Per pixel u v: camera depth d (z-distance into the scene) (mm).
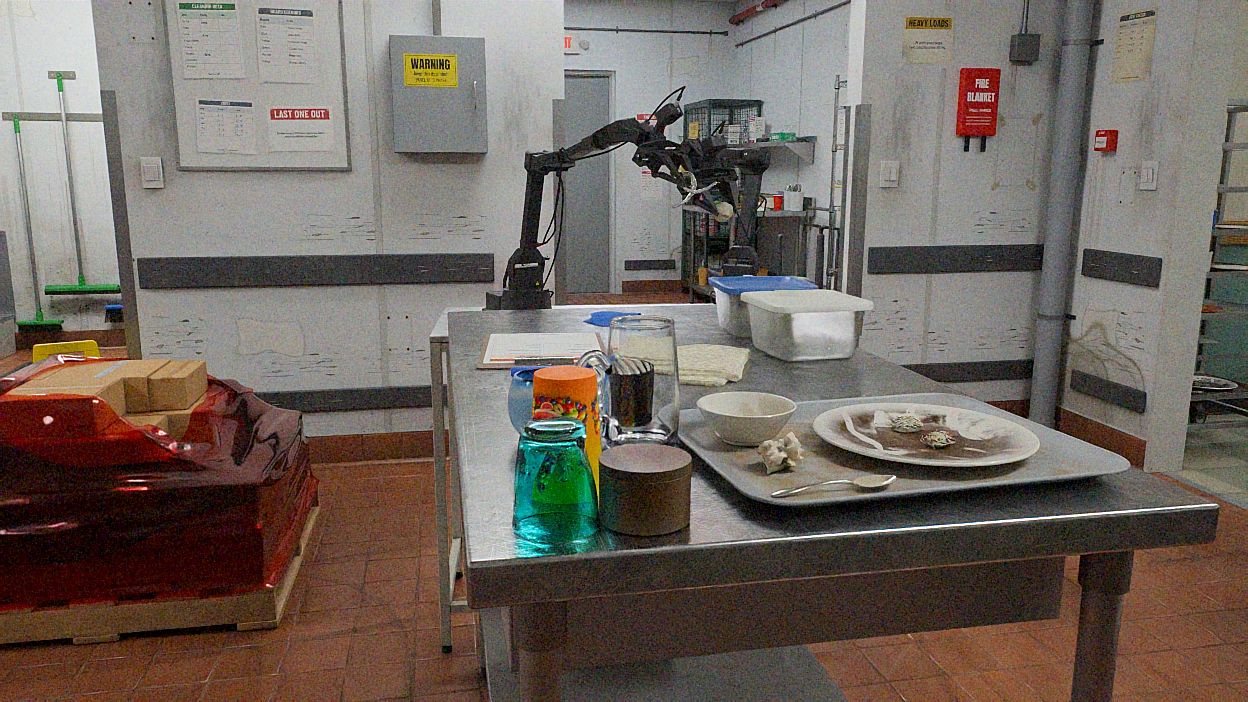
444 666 2326
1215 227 4036
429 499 3482
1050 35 4153
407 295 3803
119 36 3418
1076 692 1040
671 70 8731
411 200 3735
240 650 2401
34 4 5831
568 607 979
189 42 3456
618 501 855
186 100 3492
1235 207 4514
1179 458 3829
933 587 1066
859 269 4180
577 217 8926
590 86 8718
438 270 3787
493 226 3819
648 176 8879
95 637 2426
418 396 3868
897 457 1016
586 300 8611
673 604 1003
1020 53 4081
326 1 3524
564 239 3887
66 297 6185
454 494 2764
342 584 2780
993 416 1180
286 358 3754
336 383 3812
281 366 3756
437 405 2260
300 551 2929
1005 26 4102
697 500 947
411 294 3805
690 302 8194
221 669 2311
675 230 9034
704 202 2142
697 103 8327
